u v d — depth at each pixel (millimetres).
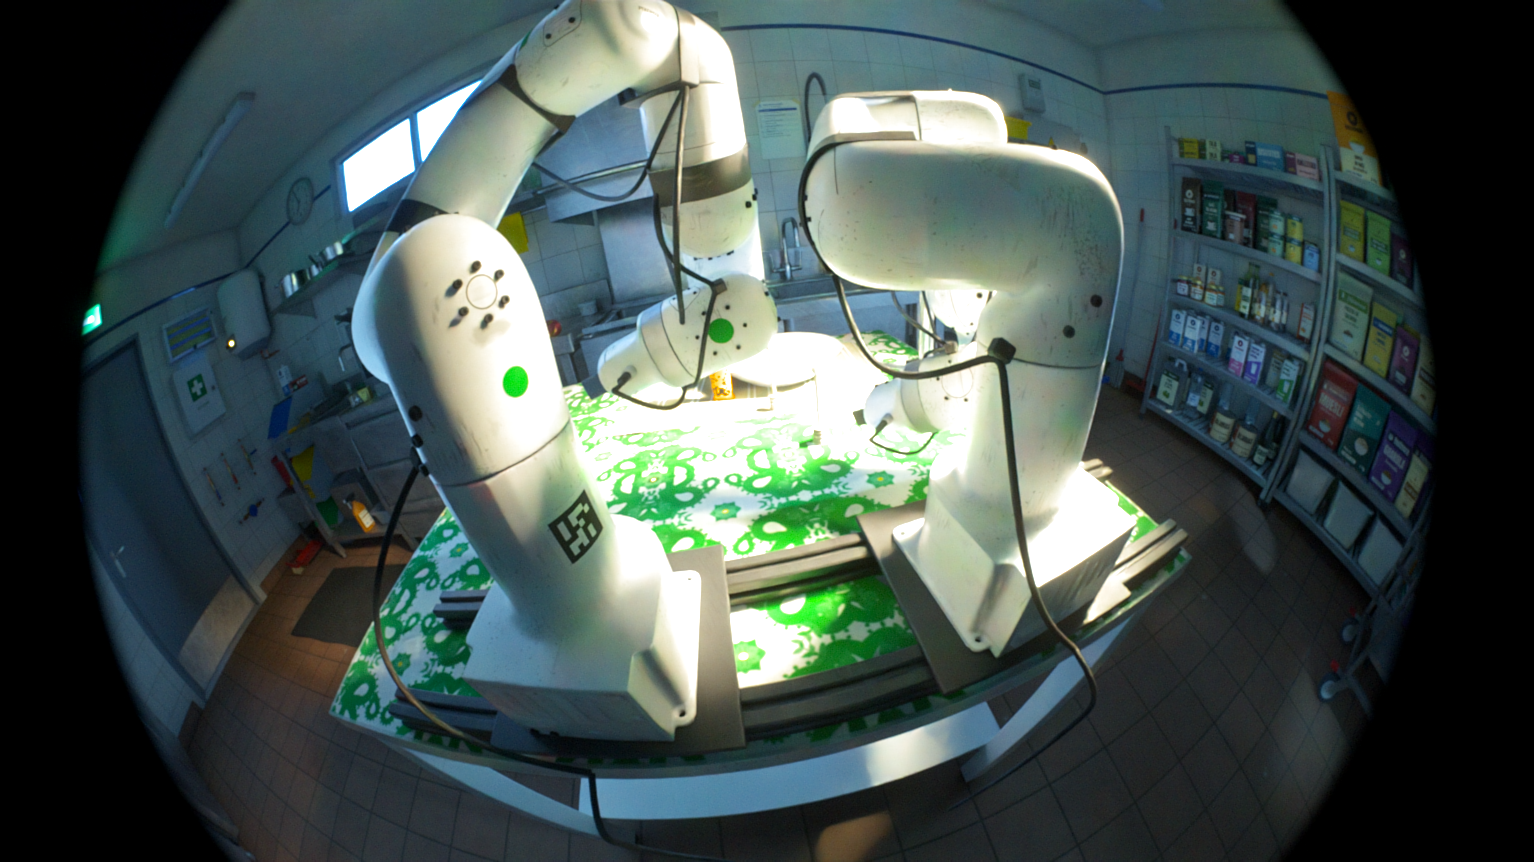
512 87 160
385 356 107
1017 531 155
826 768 588
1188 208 1058
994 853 439
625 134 976
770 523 404
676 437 603
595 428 678
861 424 445
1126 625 275
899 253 158
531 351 146
